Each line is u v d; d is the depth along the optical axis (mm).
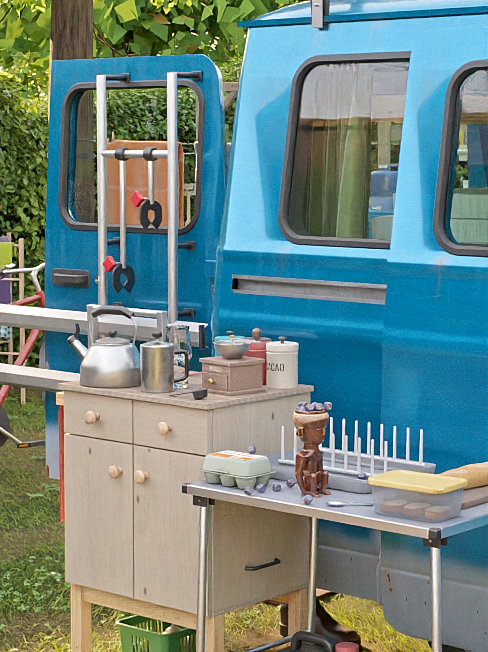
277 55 4759
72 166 5491
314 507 3784
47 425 5576
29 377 5482
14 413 9584
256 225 4757
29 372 5498
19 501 7186
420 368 4277
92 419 4362
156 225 5112
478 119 5047
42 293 7853
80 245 5411
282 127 4721
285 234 4678
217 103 5028
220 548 4204
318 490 3935
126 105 11677
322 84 4870
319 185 4896
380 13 4523
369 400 4495
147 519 4301
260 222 4748
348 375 4545
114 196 10097
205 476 4042
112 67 5304
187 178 12014
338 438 4582
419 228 4290
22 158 11071
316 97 4831
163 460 4246
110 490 4382
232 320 4795
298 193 4745
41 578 5866
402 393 4318
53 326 5377
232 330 4797
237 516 4244
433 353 4242
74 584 4533
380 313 4457
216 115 5031
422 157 4300
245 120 4813
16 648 5144
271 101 4755
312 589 4398
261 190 4754
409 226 4310
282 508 3839
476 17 4337
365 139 4714
